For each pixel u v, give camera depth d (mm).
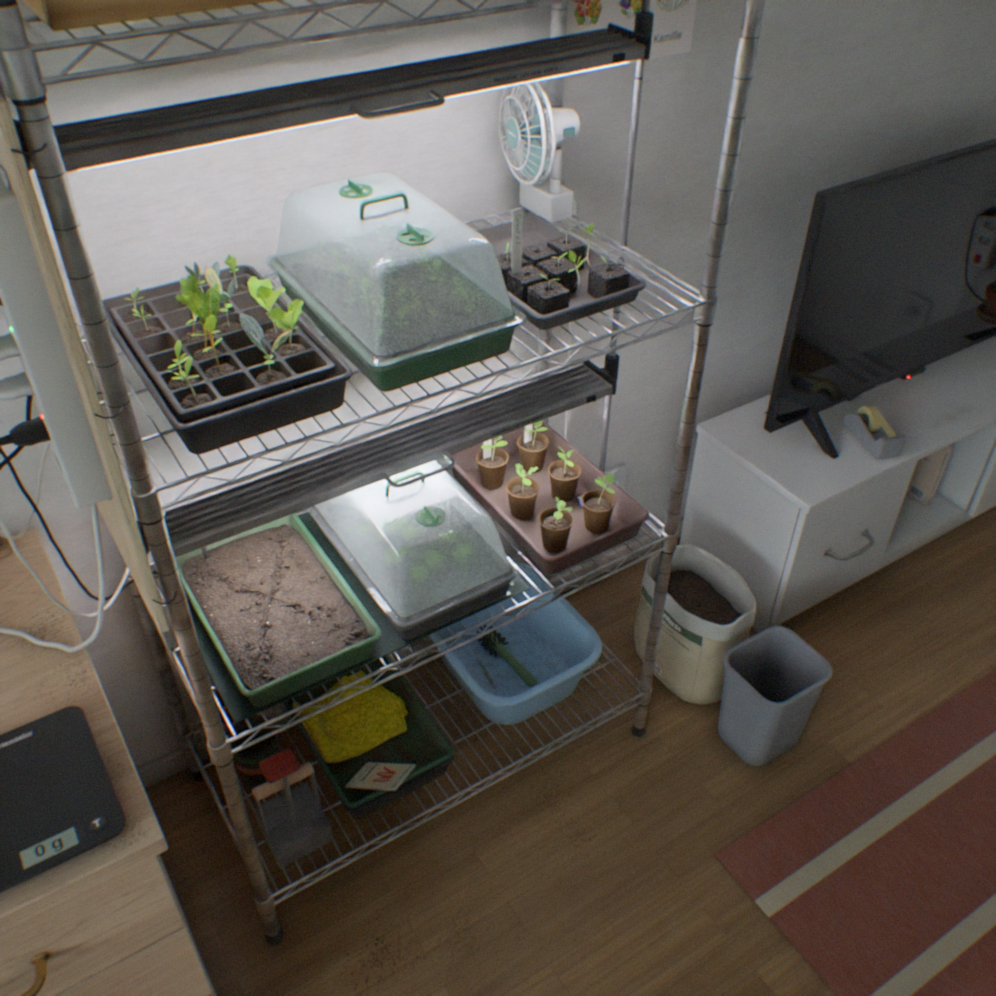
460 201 1691
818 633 2401
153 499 1122
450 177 1653
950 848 1952
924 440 2263
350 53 1442
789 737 2083
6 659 1351
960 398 2398
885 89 2136
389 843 1959
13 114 1246
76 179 1330
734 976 1761
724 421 2317
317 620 1549
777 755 2111
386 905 1860
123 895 1179
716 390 2407
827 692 2260
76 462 1091
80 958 1200
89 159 1051
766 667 2156
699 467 2375
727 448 2243
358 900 1867
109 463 1068
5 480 1514
